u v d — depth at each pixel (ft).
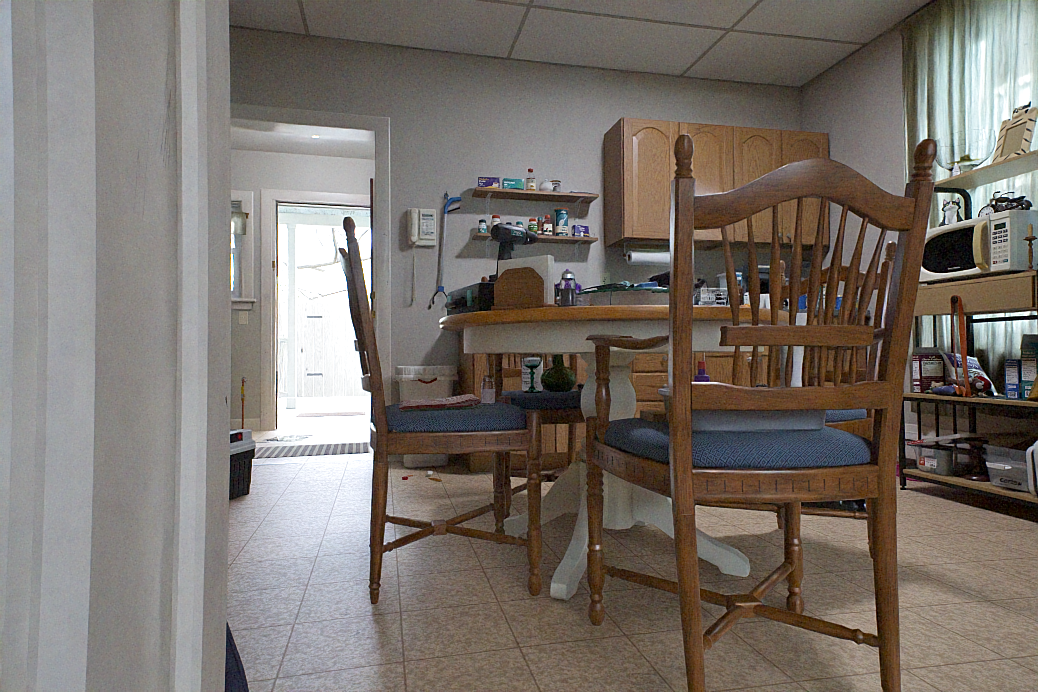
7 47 0.604
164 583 0.835
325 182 17.915
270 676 4.049
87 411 0.626
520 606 5.091
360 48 12.262
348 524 7.605
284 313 30.087
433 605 5.126
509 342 5.317
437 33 11.924
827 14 11.461
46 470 0.611
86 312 0.626
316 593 5.419
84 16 0.633
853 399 3.442
